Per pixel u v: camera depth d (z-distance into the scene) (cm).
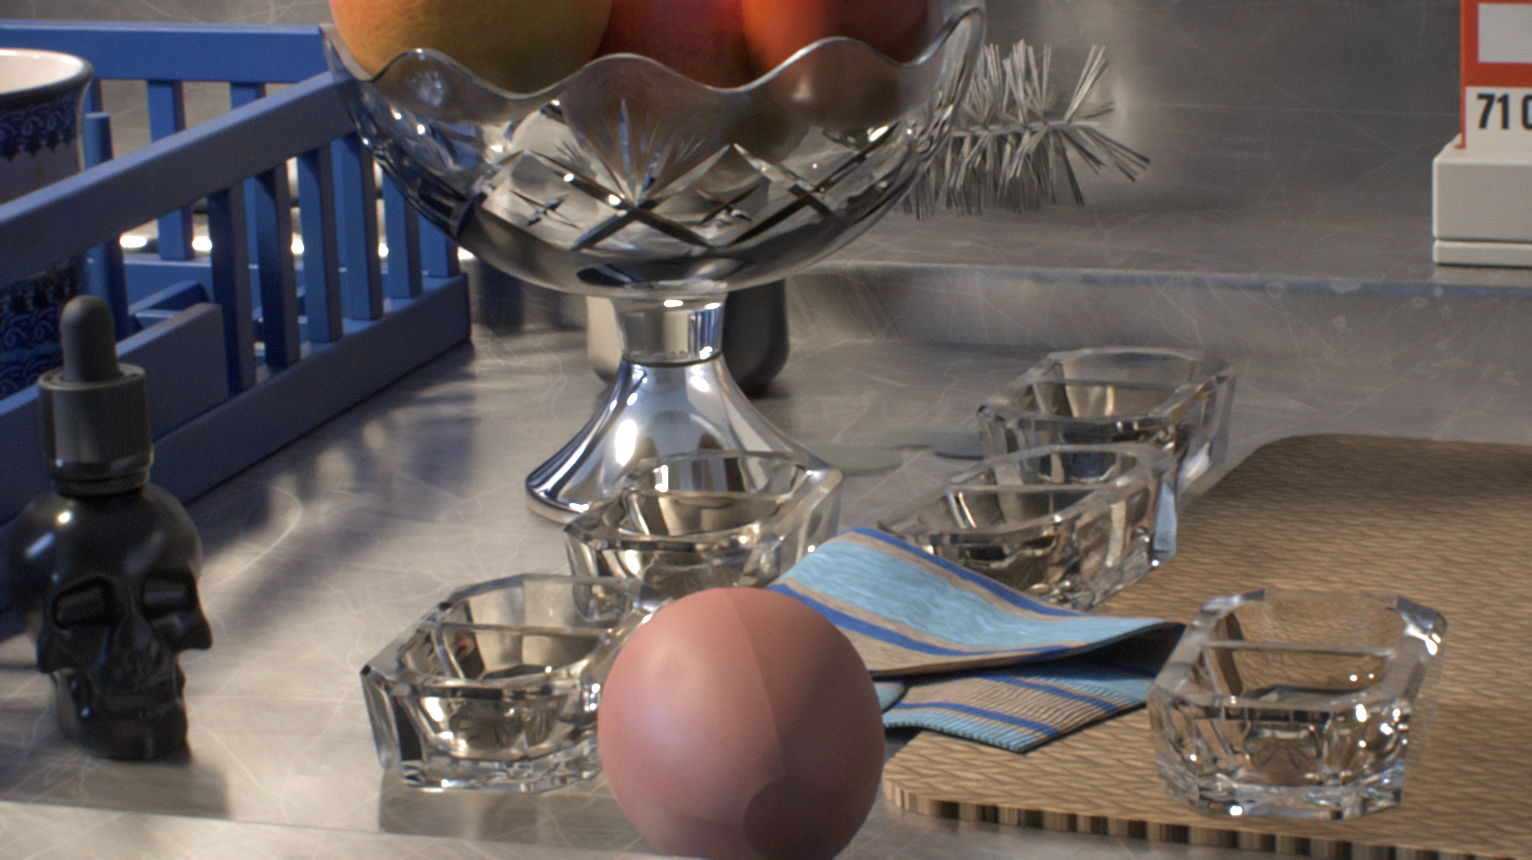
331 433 129.3
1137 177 143.5
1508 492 116.6
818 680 88.5
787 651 88.8
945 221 143.6
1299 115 141.2
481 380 135.0
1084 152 140.7
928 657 103.2
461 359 137.9
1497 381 130.1
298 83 140.3
